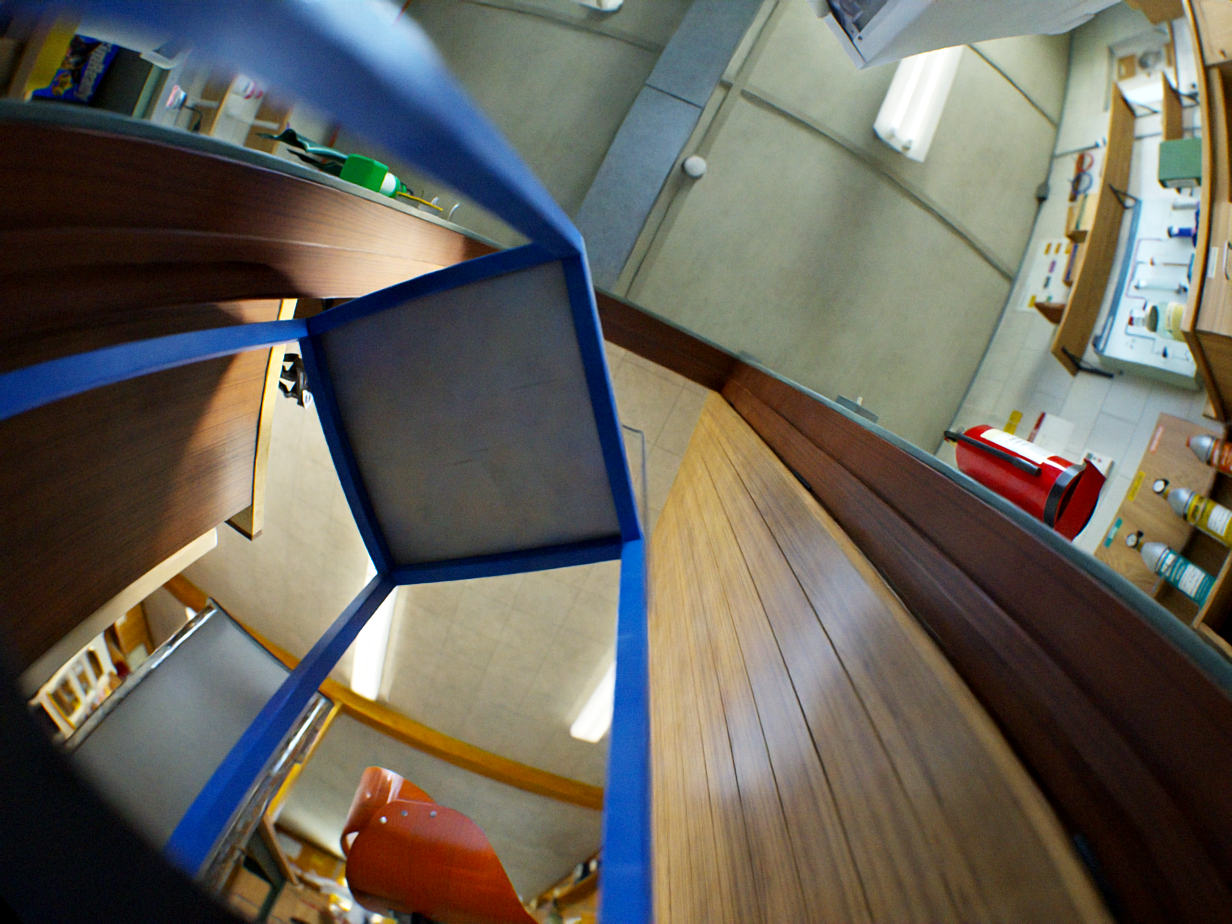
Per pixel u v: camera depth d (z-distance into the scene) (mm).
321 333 596
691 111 1540
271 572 2444
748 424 1333
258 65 60
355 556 2371
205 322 434
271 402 658
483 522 691
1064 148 1490
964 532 428
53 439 219
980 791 224
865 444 702
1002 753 238
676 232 1867
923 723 322
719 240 1874
